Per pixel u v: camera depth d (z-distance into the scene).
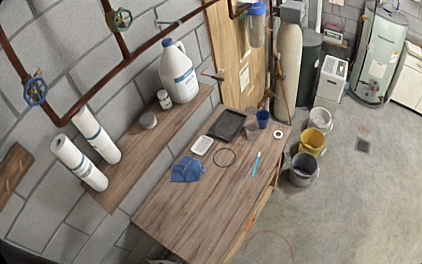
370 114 2.190
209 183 1.093
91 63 0.601
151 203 1.062
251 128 1.273
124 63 0.585
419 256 1.024
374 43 1.714
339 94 1.936
